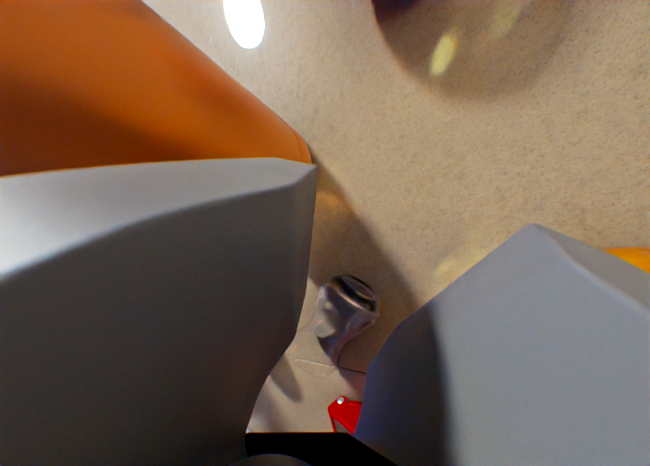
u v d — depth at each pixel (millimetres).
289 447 64
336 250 159
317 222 160
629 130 75
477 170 100
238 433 59
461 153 101
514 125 89
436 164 108
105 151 56
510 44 82
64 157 52
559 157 85
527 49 81
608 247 87
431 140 106
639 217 80
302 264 55
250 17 133
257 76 145
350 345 185
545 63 79
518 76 84
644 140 74
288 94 137
